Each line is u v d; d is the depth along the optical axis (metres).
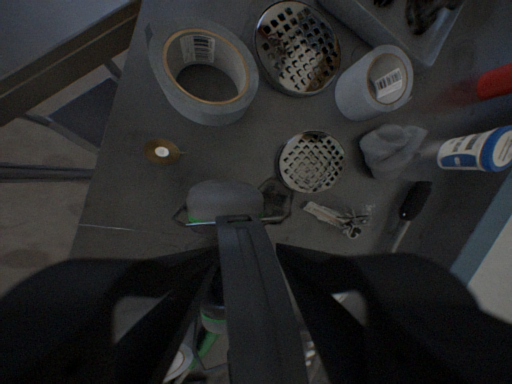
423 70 0.270
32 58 0.174
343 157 0.273
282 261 0.087
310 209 0.275
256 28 0.200
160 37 0.143
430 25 0.262
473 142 0.315
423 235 0.431
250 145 0.234
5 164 0.293
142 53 0.174
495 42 0.335
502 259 0.326
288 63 0.209
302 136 0.241
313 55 0.216
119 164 0.192
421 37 0.272
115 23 0.194
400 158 0.273
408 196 0.359
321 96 0.248
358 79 0.214
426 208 0.405
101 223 0.201
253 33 0.201
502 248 0.331
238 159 0.233
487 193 0.365
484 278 0.338
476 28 0.310
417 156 0.278
